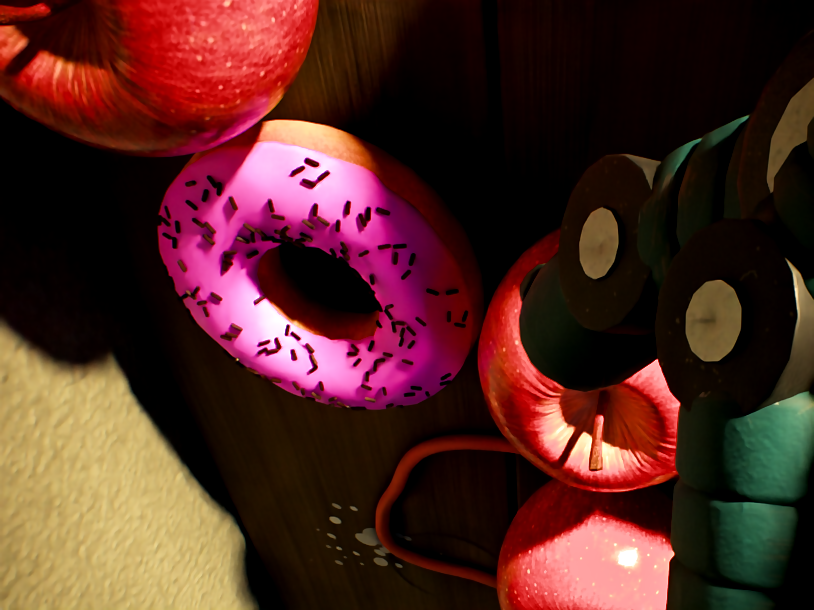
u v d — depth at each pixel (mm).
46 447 272
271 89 174
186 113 162
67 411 280
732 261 58
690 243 62
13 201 245
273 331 256
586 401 216
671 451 210
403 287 228
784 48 196
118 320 300
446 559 401
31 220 253
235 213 218
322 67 219
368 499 373
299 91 225
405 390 262
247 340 255
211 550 390
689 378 62
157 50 150
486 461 337
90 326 285
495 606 429
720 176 72
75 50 159
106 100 160
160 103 159
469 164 234
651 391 195
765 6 190
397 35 209
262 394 328
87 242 278
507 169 233
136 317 310
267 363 261
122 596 326
